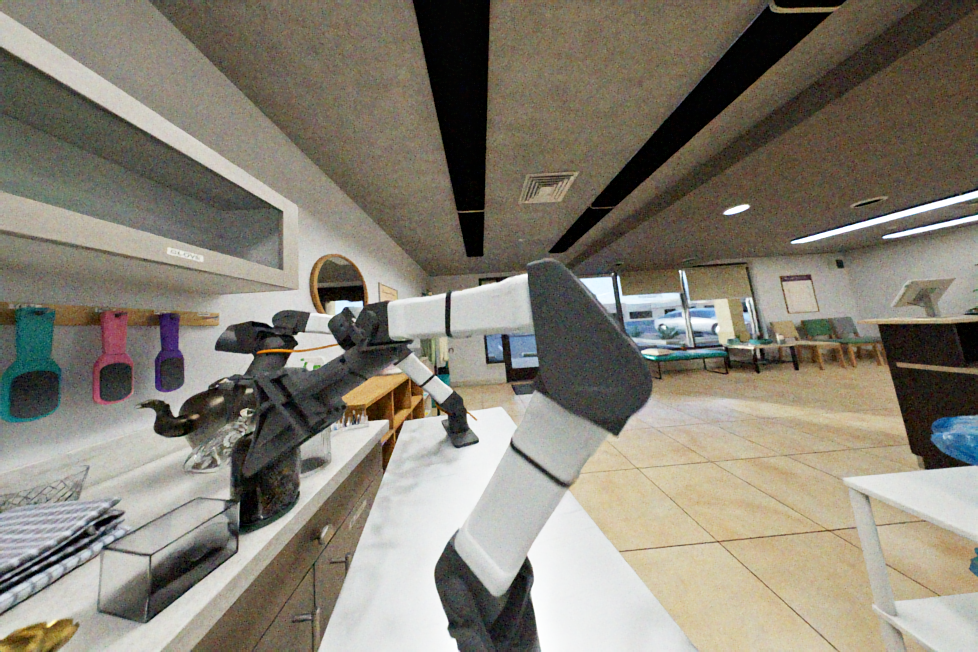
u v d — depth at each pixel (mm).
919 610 439
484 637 175
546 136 1220
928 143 1278
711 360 4214
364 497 610
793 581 863
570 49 836
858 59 902
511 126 1144
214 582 270
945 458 1309
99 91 385
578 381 141
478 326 206
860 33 847
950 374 1274
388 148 1230
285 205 751
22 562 266
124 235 399
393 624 254
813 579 865
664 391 3089
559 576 291
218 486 452
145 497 433
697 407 2498
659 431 2039
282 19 708
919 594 801
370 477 648
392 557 330
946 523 370
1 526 305
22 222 309
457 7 673
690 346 4355
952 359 1265
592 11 737
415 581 296
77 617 244
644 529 1113
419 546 344
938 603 447
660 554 992
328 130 1099
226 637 285
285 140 1104
